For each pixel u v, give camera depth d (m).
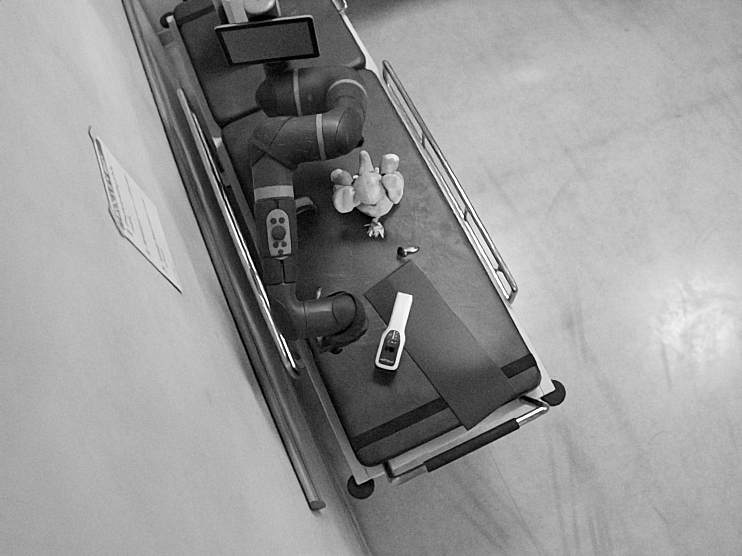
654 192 2.785
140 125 1.528
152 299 0.970
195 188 1.942
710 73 2.992
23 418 0.437
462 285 1.864
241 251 1.648
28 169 0.652
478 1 3.196
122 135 1.253
